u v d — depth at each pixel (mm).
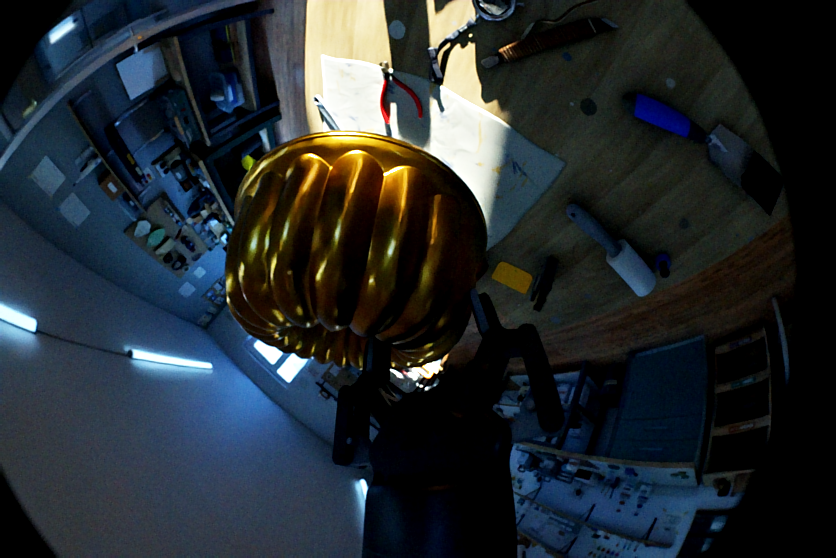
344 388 167
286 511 1184
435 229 141
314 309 127
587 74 151
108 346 998
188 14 402
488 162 363
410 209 127
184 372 1874
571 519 871
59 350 496
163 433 946
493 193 404
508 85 239
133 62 546
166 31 620
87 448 354
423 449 104
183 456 935
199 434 1279
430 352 170
